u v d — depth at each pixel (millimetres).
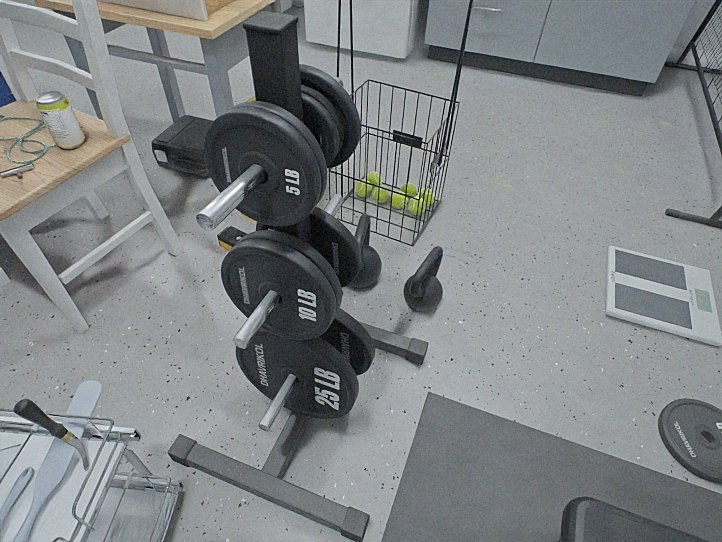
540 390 1217
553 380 1239
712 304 1399
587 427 1150
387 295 1428
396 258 1539
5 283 1417
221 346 1286
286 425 1086
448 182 1839
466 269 1513
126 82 2358
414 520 989
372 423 1143
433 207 1664
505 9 2284
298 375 964
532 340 1326
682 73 2601
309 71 625
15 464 750
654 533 582
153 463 1064
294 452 1090
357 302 1406
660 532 583
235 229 1535
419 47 2761
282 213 630
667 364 1282
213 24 1264
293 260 690
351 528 938
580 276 1504
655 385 1236
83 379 1206
